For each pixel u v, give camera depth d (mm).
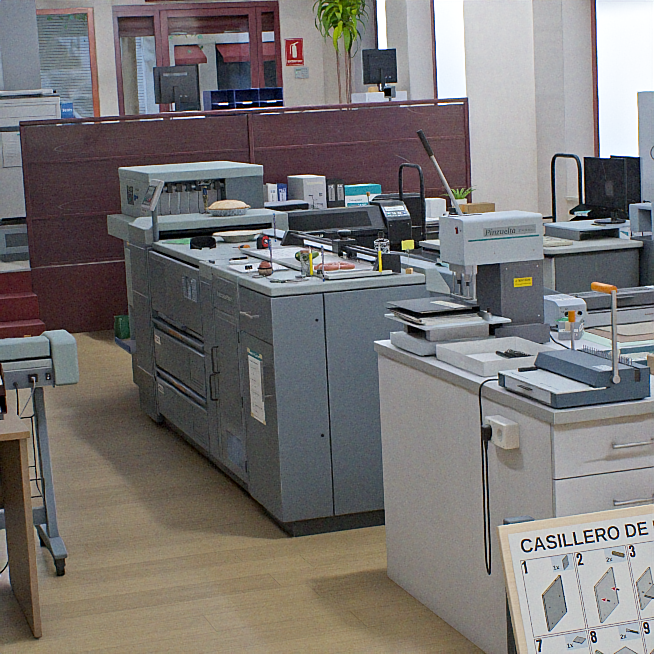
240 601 5881
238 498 7368
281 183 12872
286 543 6602
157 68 14037
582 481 4642
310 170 13282
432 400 5475
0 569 6430
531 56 12395
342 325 6613
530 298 5698
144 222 8991
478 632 5272
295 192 12797
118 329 12352
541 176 12507
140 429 8995
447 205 13700
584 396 4592
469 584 5308
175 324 8175
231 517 7046
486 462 4921
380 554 6383
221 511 7155
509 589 1808
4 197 13168
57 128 12596
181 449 8439
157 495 7496
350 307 6614
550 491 4647
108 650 5428
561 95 12473
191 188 9341
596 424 4633
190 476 7836
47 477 6413
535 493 4747
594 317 5990
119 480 7825
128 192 9824
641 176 9947
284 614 5712
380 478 6751
